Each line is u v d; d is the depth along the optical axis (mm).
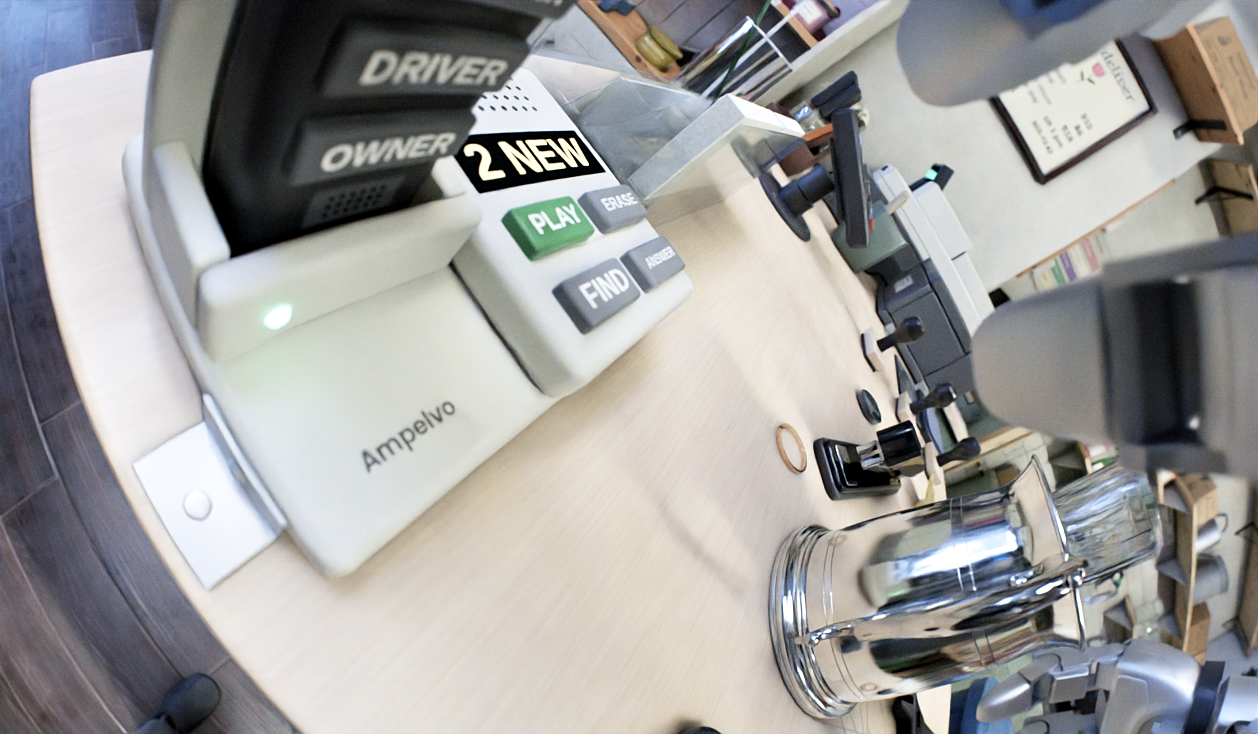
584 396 168
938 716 277
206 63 51
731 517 197
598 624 130
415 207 96
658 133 346
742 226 379
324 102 54
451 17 55
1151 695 112
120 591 463
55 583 364
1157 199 1033
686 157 184
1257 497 960
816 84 1039
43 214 56
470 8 56
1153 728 100
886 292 723
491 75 71
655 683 132
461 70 65
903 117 975
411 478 94
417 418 102
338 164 64
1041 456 1650
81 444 496
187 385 79
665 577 156
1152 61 550
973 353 70
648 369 202
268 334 78
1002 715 171
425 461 98
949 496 1868
